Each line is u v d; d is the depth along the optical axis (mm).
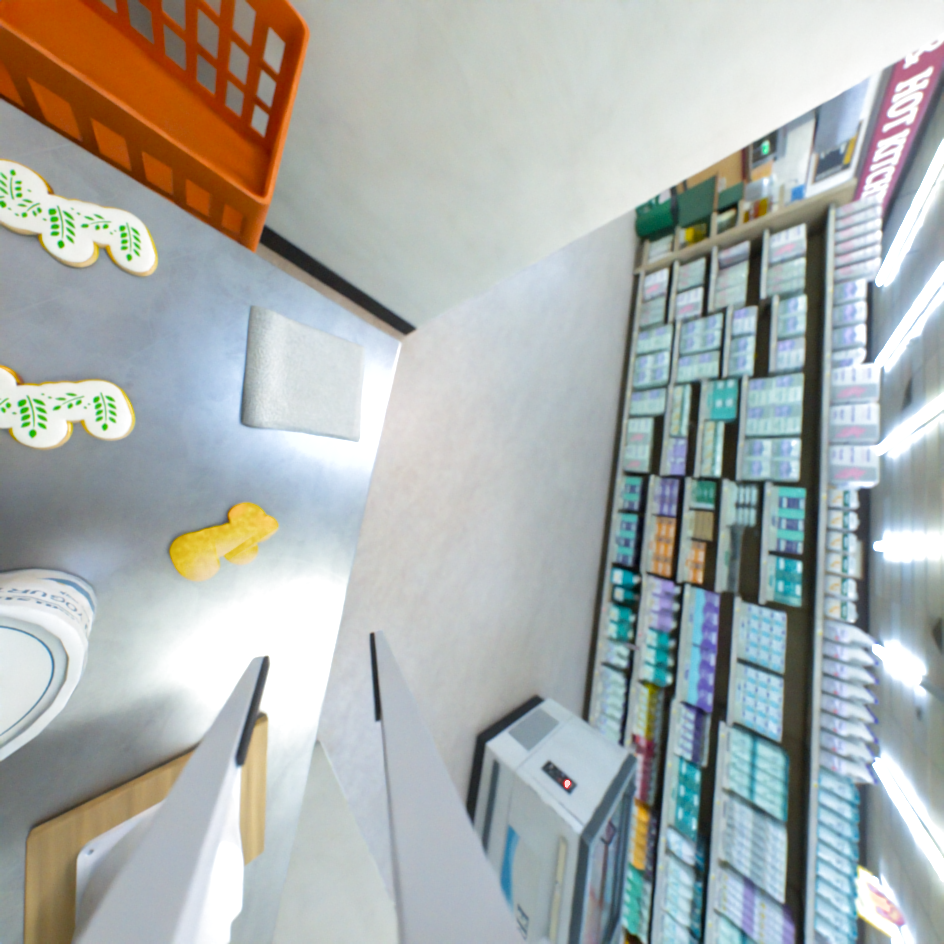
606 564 3731
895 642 6112
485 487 2086
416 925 58
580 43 512
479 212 840
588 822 1628
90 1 464
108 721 304
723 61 504
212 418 352
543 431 2627
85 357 284
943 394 5033
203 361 344
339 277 1202
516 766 1899
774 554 3016
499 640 2287
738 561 2939
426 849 67
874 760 2221
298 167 805
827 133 5784
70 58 461
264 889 413
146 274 307
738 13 457
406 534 1621
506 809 1845
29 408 258
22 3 430
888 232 7710
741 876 2596
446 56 555
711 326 3486
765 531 2829
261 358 371
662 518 3437
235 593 375
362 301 1333
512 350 2244
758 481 3211
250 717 90
